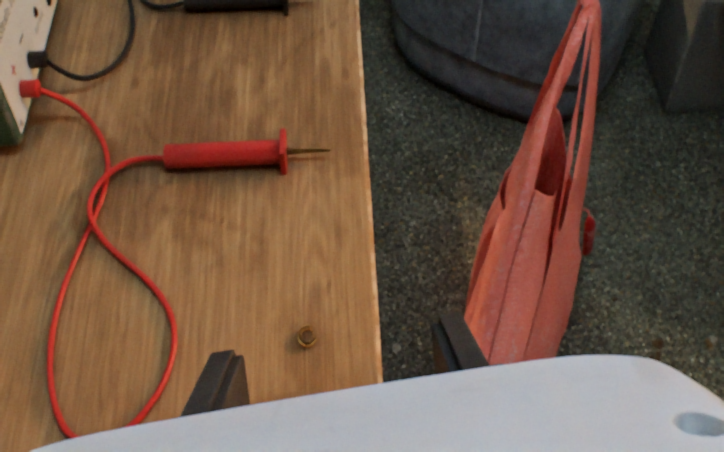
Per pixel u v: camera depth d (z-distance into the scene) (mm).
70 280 536
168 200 574
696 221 1669
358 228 561
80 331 514
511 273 1132
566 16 1586
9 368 499
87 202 563
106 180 579
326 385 494
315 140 607
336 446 84
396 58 1941
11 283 534
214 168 591
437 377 99
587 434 79
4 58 564
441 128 1812
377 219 1667
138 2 697
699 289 1575
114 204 572
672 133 1808
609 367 95
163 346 508
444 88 1884
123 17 685
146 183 583
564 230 1199
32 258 545
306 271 541
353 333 514
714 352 1497
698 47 1710
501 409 87
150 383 494
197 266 542
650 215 1677
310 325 513
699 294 1568
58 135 609
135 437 96
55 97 601
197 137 608
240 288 533
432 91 1878
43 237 555
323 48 665
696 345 1505
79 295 529
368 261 546
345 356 505
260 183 583
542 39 1626
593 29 1052
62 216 566
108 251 549
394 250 1623
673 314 1543
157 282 535
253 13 689
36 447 470
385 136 1797
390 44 1969
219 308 524
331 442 85
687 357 1491
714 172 1744
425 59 1837
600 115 1838
